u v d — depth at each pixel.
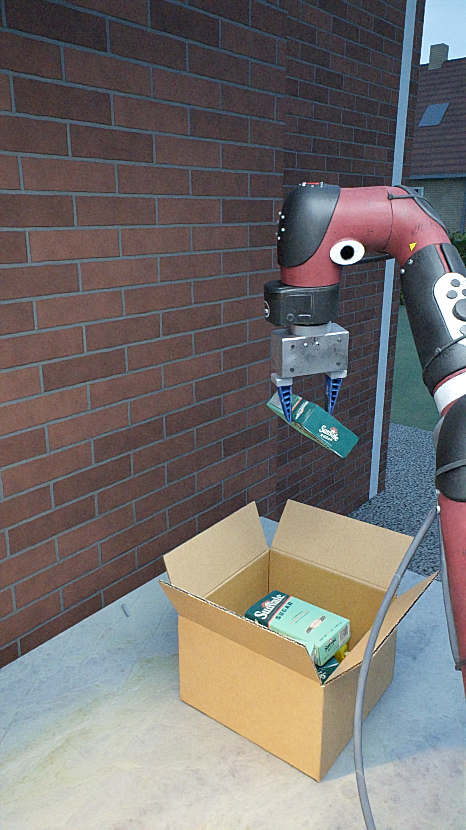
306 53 2.409
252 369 1.773
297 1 2.312
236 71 1.499
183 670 1.105
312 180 2.599
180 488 1.627
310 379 2.888
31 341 1.203
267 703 0.998
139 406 1.457
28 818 0.923
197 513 1.702
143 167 1.335
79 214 1.234
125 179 1.304
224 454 1.746
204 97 1.434
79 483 1.361
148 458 1.513
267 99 1.604
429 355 0.759
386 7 2.784
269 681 0.983
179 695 1.147
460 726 1.081
